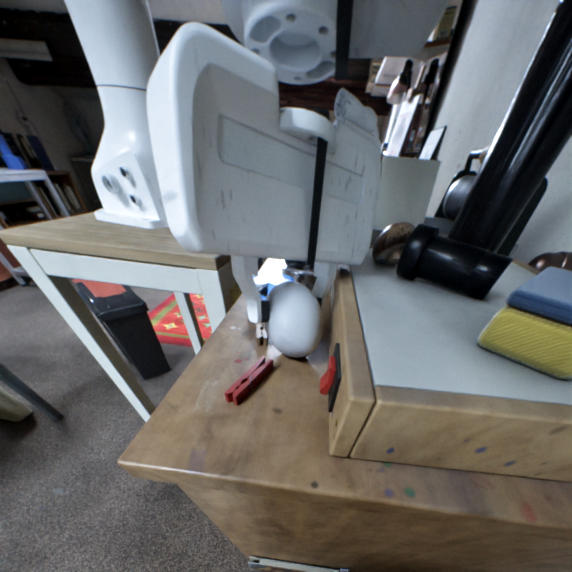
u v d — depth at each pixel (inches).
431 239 7.85
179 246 13.61
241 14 4.68
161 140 4.47
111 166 14.64
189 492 8.43
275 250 6.49
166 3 70.71
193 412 7.21
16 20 78.03
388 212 18.46
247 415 7.27
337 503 6.18
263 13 4.25
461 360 5.47
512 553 9.44
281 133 5.13
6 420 48.24
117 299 45.50
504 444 5.04
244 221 5.61
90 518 36.83
